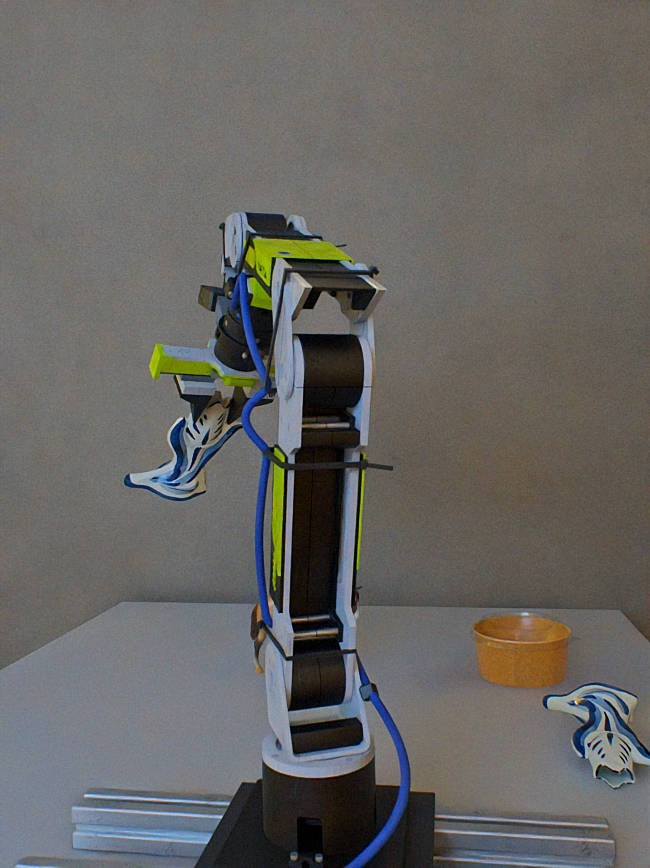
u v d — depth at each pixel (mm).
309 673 616
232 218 763
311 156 1669
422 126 1636
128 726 991
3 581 1778
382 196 1650
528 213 1610
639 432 1586
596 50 1587
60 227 1747
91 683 1161
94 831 704
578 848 632
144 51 1715
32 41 1750
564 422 1606
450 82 1627
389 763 867
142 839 692
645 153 1577
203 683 1150
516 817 668
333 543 641
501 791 796
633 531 1591
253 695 1094
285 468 576
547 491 1612
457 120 1626
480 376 1628
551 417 1609
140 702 1076
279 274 573
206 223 1702
